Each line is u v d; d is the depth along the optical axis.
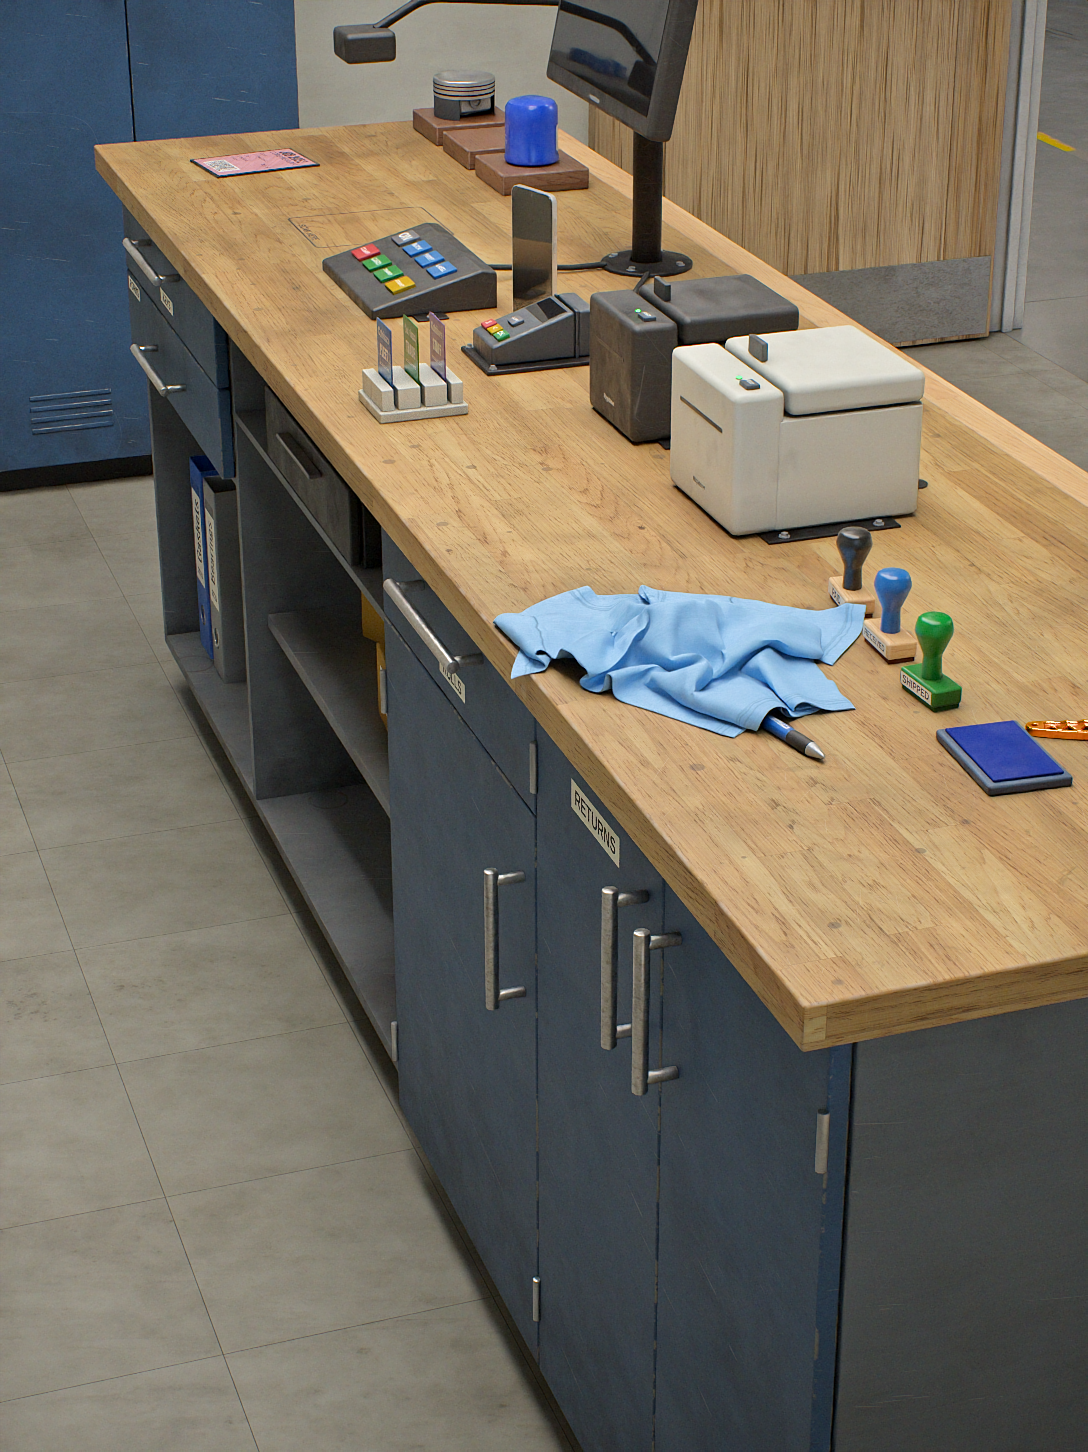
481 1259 3.038
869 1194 1.927
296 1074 3.385
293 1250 3.054
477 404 2.955
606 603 2.433
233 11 4.984
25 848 3.934
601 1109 2.398
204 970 3.617
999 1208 1.975
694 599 2.316
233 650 4.202
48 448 5.213
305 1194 3.152
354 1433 2.772
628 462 2.784
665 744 2.178
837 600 2.424
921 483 2.717
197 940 3.690
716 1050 2.086
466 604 2.463
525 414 2.924
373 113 5.664
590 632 2.376
